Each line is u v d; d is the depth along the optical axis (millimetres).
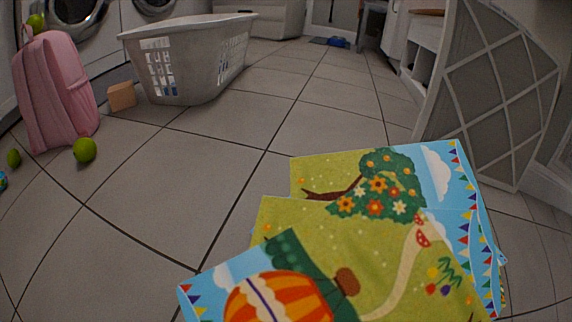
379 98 849
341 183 186
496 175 468
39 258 215
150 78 583
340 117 670
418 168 175
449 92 420
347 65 1219
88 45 791
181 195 390
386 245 121
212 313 122
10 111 513
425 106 452
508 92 343
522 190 473
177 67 548
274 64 1068
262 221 167
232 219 363
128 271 262
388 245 121
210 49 546
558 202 395
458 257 115
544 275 220
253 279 130
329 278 120
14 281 148
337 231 134
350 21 1946
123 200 362
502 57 309
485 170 471
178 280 270
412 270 109
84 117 461
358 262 121
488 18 276
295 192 192
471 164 478
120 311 212
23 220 254
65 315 168
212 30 503
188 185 410
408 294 102
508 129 384
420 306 96
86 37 729
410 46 1060
